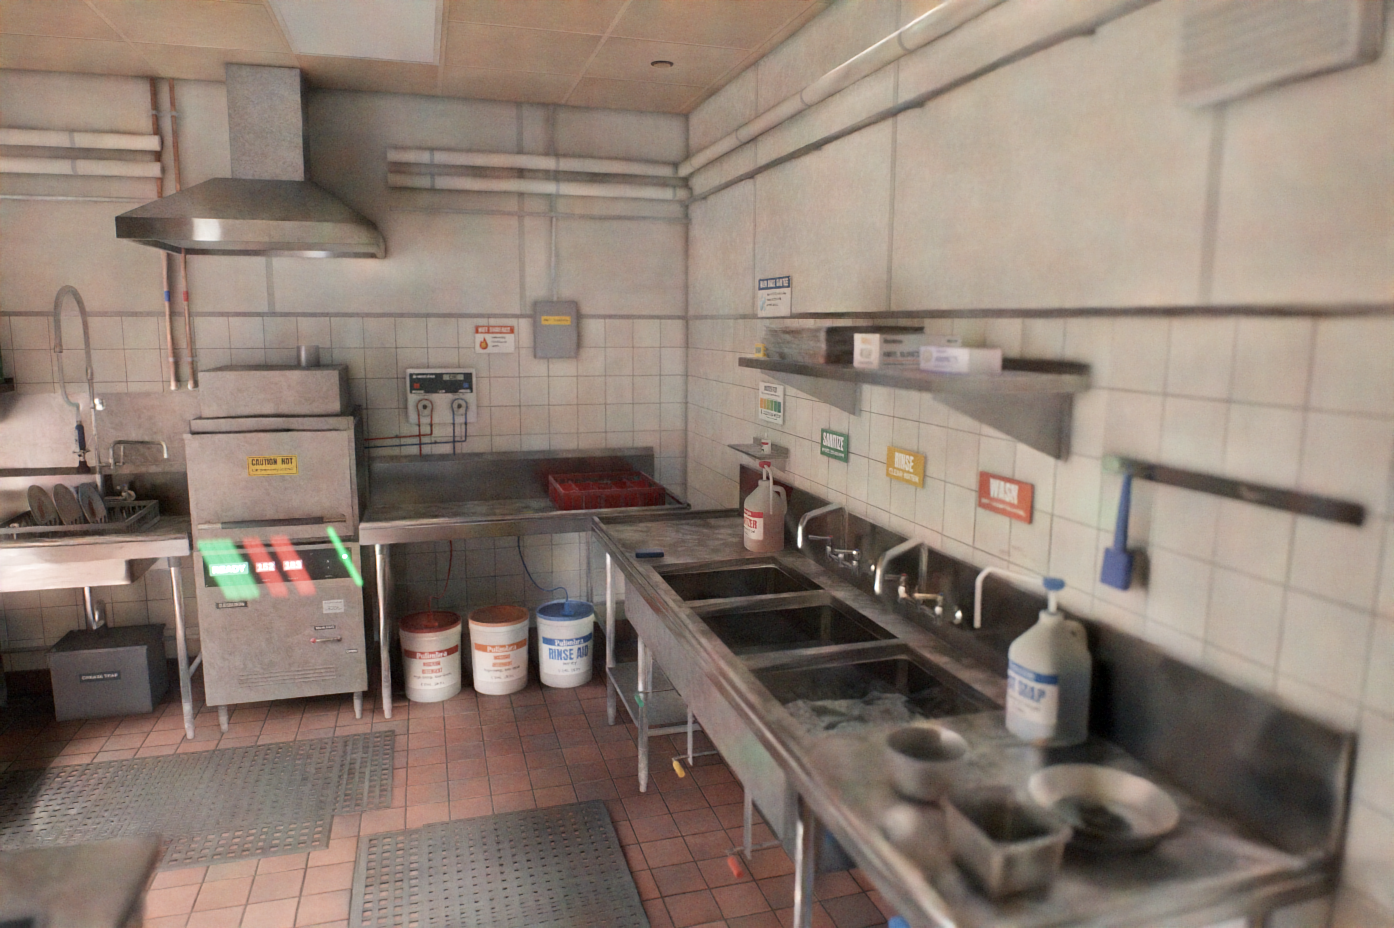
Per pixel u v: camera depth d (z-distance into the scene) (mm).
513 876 2929
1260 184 1548
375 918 2710
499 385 4722
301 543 4283
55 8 3129
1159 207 1767
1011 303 2231
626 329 4876
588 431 4899
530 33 3447
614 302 4834
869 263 2931
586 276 4770
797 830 1939
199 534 3748
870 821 1538
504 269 4641
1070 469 2049
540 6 3147
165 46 3589
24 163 3883
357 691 4076
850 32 2990
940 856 1506
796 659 2432
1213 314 1653
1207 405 1677
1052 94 2052
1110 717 1913
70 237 4052
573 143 4646
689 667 2546
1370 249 1368
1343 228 1408
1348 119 1391
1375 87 1347
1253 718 1571
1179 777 1736
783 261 3624
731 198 4193
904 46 2522
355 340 4481
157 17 3241
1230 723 1618
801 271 3457
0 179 3937
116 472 4214
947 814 1638
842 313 3130
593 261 4768
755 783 2050
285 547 3855
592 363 4849
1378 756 1384
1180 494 1747
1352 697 1423
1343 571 1432
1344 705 1436
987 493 2338
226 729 3942
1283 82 1472
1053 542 2115
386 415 4578
